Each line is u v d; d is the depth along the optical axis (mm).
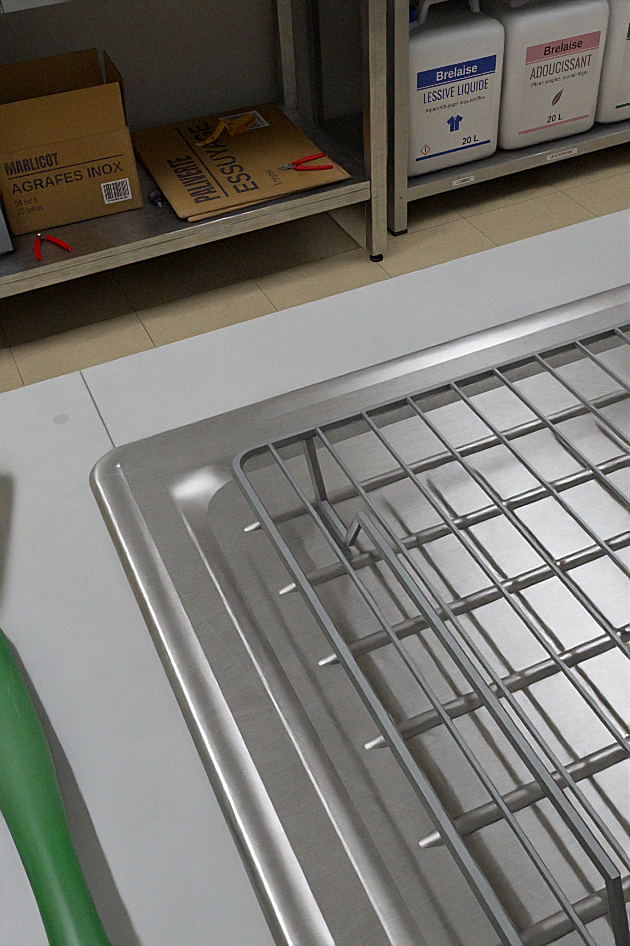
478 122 2399
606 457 496
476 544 457
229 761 371
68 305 2306
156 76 2468
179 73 2488
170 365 571
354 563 449
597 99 2556
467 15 2321
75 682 407
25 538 472
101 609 436
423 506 478
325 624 375
